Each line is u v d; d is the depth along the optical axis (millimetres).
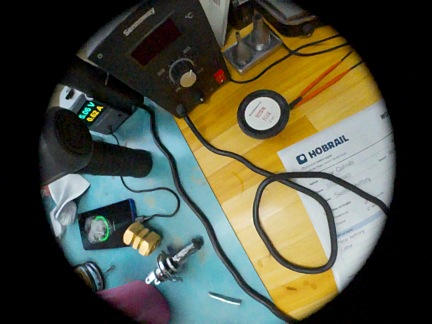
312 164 175
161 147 230
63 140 106
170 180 228
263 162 193
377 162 151
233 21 209
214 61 172
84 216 270
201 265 200
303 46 187
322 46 182
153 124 242
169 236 219
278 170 186
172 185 226
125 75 130
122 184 257
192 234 209
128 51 113
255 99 182
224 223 197
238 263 186
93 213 262
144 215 233
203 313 192
